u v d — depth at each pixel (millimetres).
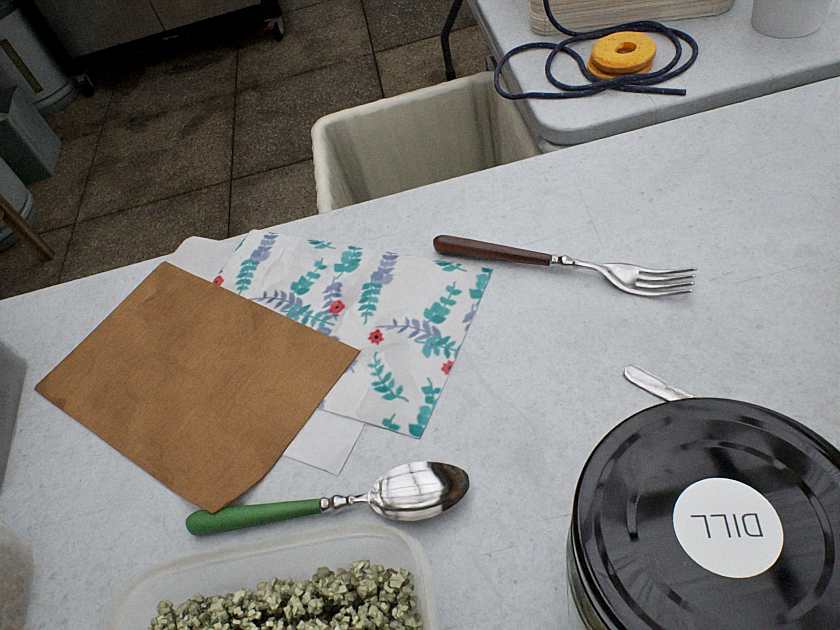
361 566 301
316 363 450
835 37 565
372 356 446
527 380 412
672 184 493
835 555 172
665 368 397
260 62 2309
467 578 343
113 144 2160
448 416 407
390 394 424
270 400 439
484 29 747
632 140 534
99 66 2569
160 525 400
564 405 395
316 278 504
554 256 454
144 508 410
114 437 448
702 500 187
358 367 442
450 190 541
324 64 2206
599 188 507
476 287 467
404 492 379
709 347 400
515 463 378
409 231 520
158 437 440
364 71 2123
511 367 420
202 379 462
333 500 372
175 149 2060
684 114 566
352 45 2249
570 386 403
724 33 602
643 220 476
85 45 2263
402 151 977
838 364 376
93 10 2180
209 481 410
